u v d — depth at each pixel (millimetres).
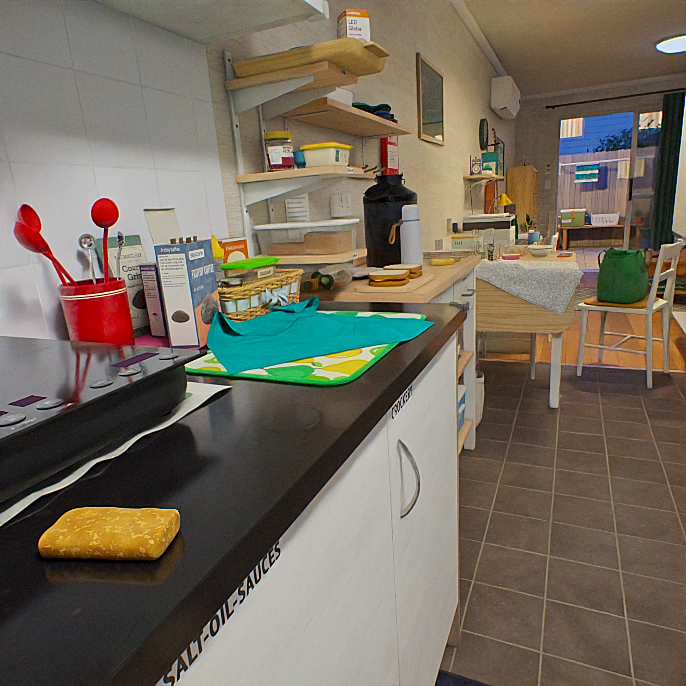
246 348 794
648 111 6291
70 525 338
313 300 1060
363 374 655
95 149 894
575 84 6242
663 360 3045
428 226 3008
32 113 788
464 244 3088
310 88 1271
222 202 1224
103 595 298
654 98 6200
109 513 349
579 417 2536
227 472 430
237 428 517
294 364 700
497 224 3463
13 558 337
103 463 461
